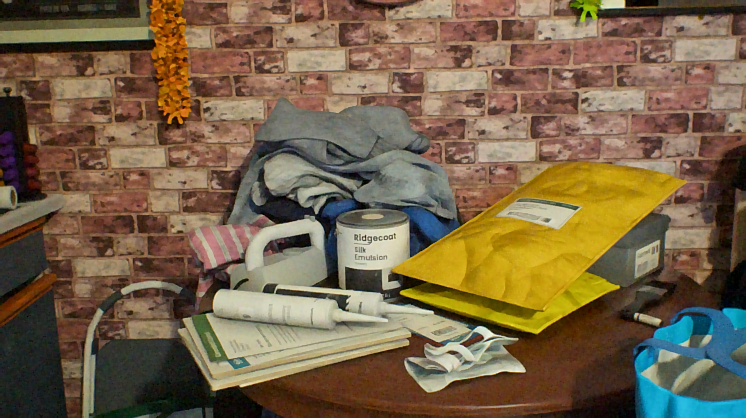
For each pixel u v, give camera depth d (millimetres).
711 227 1959
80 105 1953
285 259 1402
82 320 2094
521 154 1935
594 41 1862
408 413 969
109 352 2023
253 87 1924
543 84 1892
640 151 1921
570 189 1453
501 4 1851
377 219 1367
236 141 1958
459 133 1929
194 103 1939
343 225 1347
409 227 1480
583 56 1872
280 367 1052
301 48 1896
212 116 1945
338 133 1549
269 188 1557
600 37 1859
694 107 1889
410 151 1647
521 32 1864
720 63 1862
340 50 1893
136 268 2051
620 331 1188
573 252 1236
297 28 1885
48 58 1928
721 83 1873
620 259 1409
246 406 1626
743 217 1825
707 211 1949
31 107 1960
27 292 1817
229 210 2002
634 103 1893
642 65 1871
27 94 1952
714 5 1813
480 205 1971
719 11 1813
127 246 2038
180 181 1989
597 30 1856
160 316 2081
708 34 1847
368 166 1521
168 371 2008
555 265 1197
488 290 1190
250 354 1053
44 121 1967
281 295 1165
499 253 1243
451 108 1915
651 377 882
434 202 1524
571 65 1878
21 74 1940
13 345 1760
